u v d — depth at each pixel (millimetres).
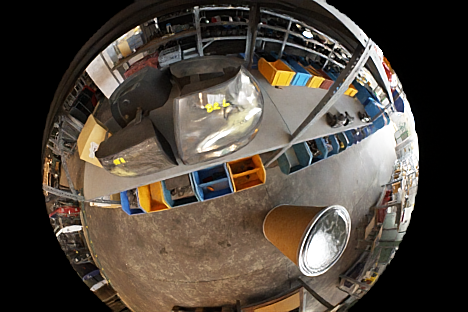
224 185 995
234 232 978
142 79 338
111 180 430
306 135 516
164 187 815
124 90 326
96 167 447
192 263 863
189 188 892
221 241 950
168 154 393
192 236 955
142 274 726
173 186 810
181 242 930
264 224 977
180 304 609
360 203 1001
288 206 873
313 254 358
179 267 835
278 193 1085
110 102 317
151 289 647
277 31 2866
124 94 348
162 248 892
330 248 355
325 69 1485
